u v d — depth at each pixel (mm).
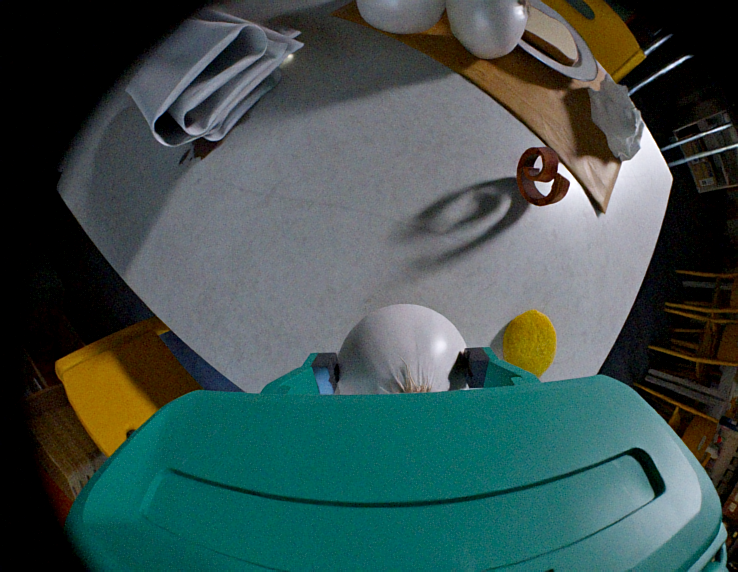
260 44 52
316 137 126
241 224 131
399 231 156
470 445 52
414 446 52
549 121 150
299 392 95
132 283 113
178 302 131
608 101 126
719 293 893
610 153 169
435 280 169
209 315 140
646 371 1403
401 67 118
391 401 67
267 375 160
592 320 208
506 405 64
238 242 134
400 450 51
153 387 208
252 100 99
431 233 160
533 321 181
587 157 165
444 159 148
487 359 106
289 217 138
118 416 139
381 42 105
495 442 52
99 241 89
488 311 182
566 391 68
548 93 140
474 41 92
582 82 139
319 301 157
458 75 127
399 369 104
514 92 137
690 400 1713
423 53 115
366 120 129
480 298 178
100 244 90
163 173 98
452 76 126
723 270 1463
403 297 167
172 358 262
